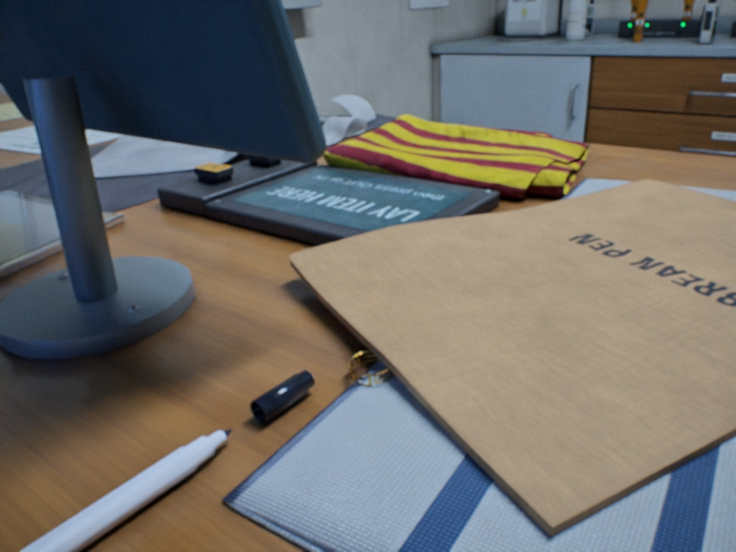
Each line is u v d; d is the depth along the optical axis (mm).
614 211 395
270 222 403
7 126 886
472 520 174
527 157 473
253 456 209
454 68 2513
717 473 186
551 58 2253
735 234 350
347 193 446
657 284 297
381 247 336
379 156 498
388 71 2355
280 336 283
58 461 211
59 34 287
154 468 192
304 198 440
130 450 215
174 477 193
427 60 2555
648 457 188
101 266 303
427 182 462
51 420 233
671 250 334
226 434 211
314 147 238
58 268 374
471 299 290
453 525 172
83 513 176
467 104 2537
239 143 258
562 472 184
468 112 2548
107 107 306
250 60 219
